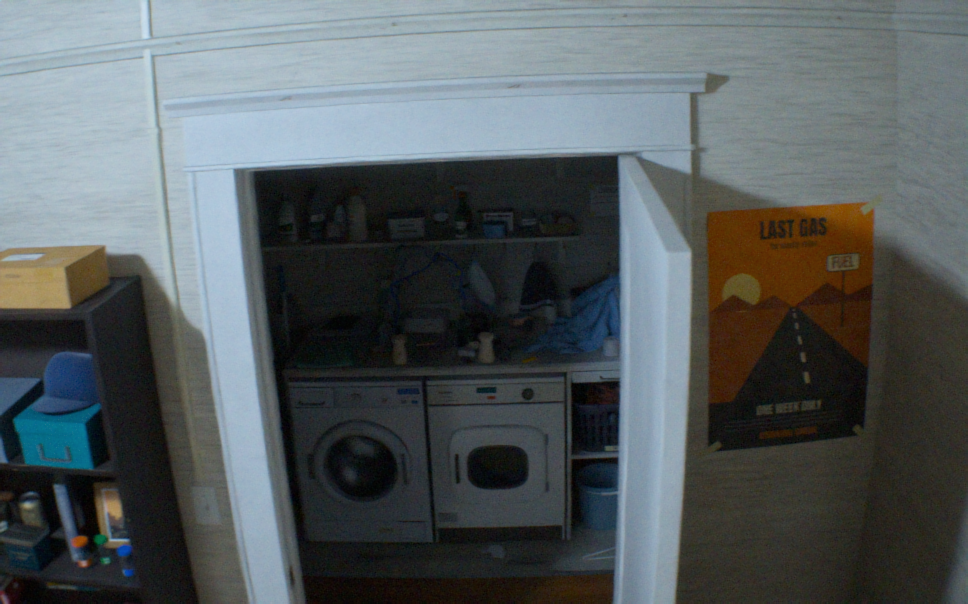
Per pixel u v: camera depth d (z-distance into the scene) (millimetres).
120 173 2171
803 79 1993
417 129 2072
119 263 2228
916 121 1881
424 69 2059
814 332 2130
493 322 4580
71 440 1993
